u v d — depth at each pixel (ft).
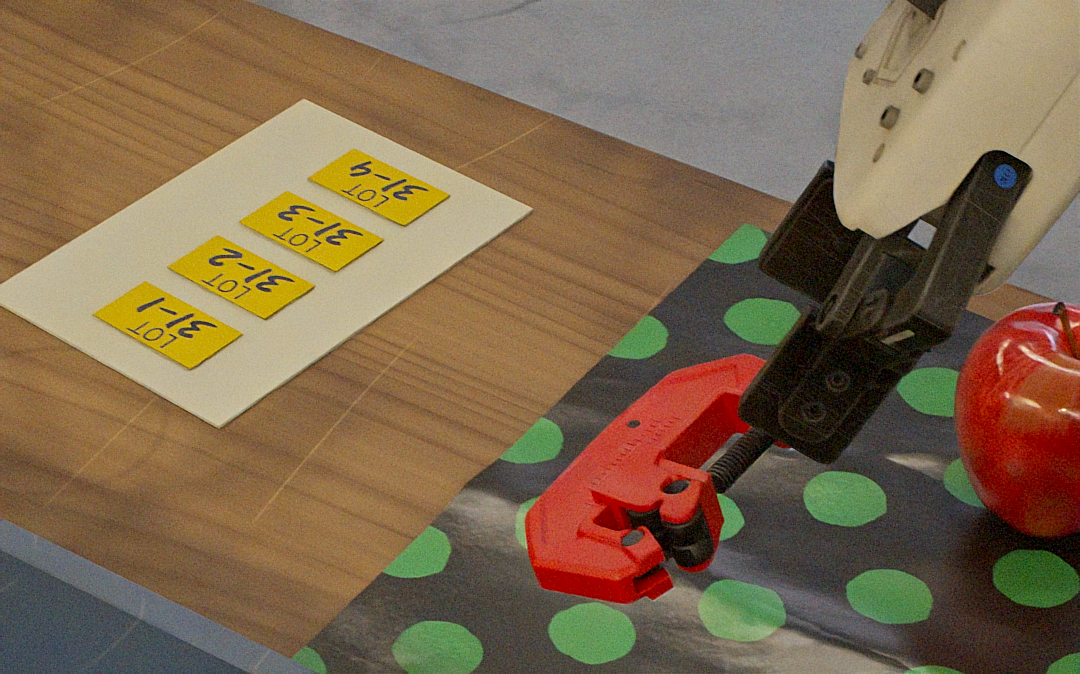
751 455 2.623
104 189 3.695
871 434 3.318
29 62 3.923
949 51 2.352
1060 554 3.160
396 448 3.304
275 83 3.886
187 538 3.186
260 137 3.777
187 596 3.114
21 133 3.792
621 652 3.046
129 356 3.424
